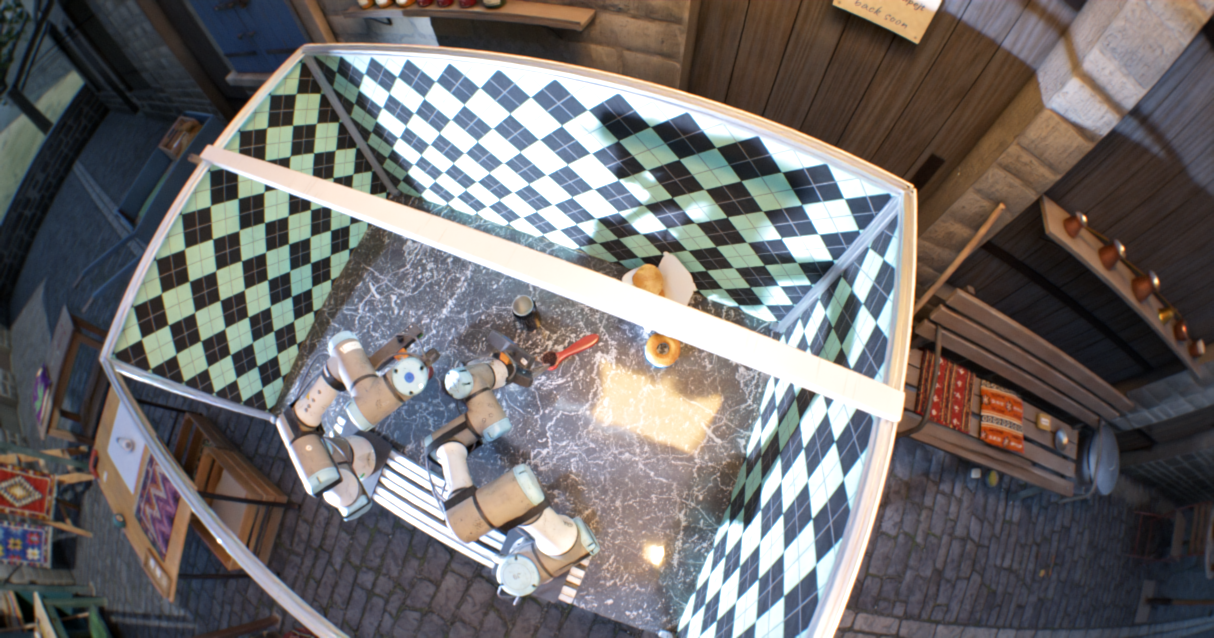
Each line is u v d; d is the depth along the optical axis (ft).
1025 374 4.197
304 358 3.808
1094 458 4.082
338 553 5.228
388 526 5.459
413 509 3.231
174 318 2.161
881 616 4.963
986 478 5.611
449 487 2.308
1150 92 1.152
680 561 3.256
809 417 2.445
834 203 2.295
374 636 4.789
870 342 1.958
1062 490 4.150
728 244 3.155
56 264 7.412
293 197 3.122
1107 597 4.230
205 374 2.600
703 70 3.788
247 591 4.752
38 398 3.078
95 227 7.893
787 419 2.848
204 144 5.917
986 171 2.747
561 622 5.088
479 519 2.077
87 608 3.289
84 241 7.693
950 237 3.644
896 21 2.344
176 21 4.457
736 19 3.105
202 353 2.530
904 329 1.609
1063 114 1.820
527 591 2.447
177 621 4.132
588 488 3.473
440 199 4.327
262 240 2.928
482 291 4.086
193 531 4.976
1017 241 3.353
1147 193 1.755
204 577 3.410
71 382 5.695
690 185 2.722
